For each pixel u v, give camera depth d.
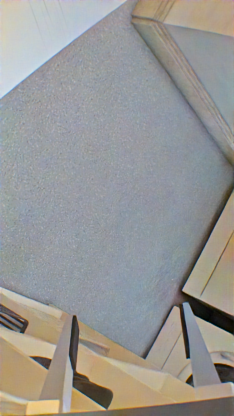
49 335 1.379
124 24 1.738
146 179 2.150
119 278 2.248
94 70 1.710
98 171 1.904
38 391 0.830
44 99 1.591
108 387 1.257
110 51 1.734
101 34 1.674
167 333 2.657
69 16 0.536
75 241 1.940
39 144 1.642
